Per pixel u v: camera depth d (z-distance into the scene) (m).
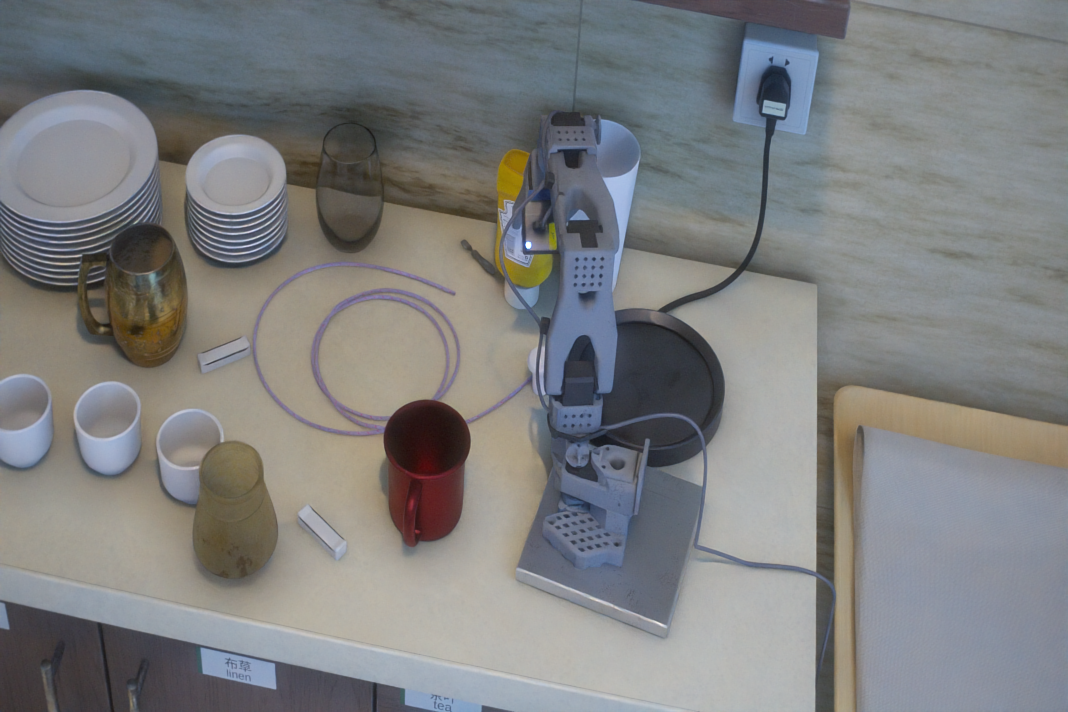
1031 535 1.796
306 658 1.529
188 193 1.799
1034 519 1.801
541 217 1.613
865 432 1.840
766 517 1.648
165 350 1.700
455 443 1.607
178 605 1.521
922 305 1.893
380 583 1.557
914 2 1.687
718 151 1.824
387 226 1.891
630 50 1.773
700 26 1.743
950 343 1.916
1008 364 1.919
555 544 1.577
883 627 1.706
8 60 1.908
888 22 1.704
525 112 1.837
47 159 1.796
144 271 1.739
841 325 1.927
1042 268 1.839
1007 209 1.804
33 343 1.725
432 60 1.819
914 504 1.806
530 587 1.568
